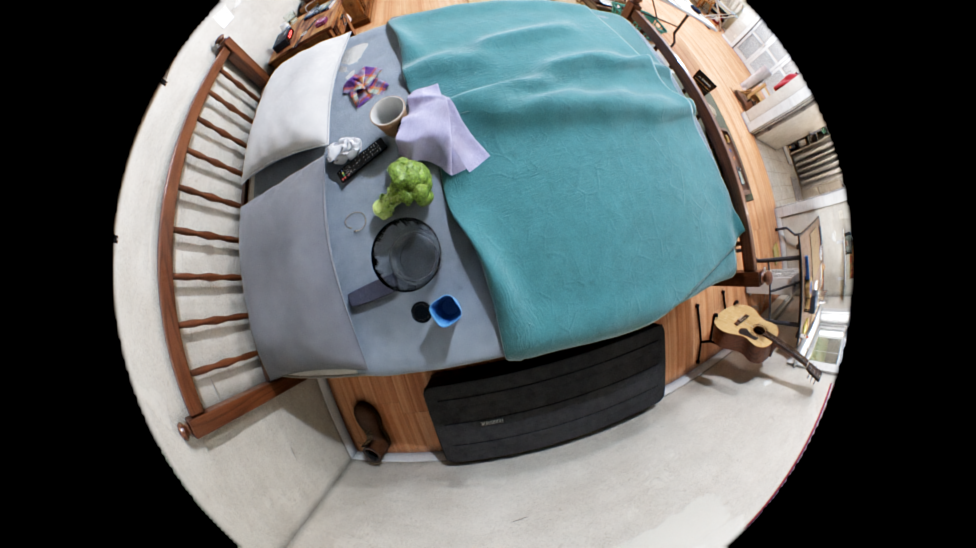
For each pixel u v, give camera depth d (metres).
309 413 0.967
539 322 0.697
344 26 0.852
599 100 0.679
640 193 0.724
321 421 1.033
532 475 0.893
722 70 1.306
